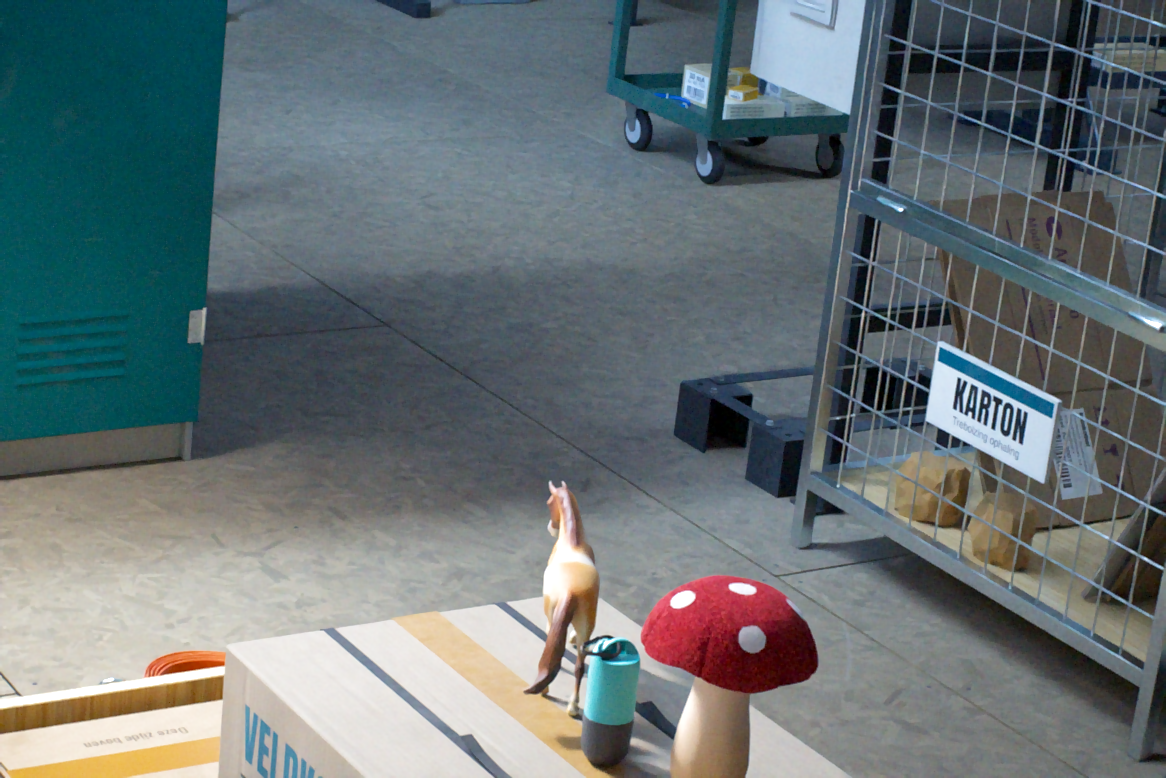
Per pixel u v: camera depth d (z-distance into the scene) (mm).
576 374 4892
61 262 4019
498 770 2275
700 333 5206
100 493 4105
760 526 4280
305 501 4169
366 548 4020
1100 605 3817
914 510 4050
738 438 4630
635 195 6138
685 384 4598
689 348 5109
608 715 2284
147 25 3969
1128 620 3775
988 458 4087
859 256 4034
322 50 7233
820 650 3846
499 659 2493
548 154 6411
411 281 5322
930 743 3592
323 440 4430
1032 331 4154
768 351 5146
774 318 5353
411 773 2258
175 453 4283
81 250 4031
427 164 6199
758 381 4968
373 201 5849
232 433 4414
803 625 2221
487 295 5289
